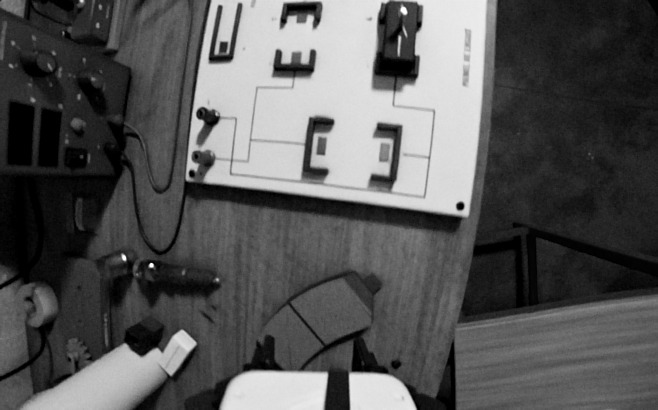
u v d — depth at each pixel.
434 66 0.227
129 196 0.321
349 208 0.269
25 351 0.409
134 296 0.334
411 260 0.262
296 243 0.283
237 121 0.267
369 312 0.258
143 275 0.289
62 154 0.239
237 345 0.308
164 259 0.318
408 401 0.135
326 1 0.239
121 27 0.303
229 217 0.295
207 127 0.274
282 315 0.275
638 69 0.883
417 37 0.227
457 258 0.253
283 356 0.279
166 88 0.298
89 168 0.273
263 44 0.255
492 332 0.372
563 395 0.356
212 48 0.261
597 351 0.342
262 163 0.265
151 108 0.304
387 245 0.265
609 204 0.952
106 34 0.292
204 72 0.269
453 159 0.232
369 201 0.249
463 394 0.388
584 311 0.342
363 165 0.247
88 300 0.330
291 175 0.261
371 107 0.241
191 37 0.287
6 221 0.369
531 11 0.943
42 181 0.359
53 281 0.372
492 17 0.225
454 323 0.259
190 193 0.302
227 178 0.274
